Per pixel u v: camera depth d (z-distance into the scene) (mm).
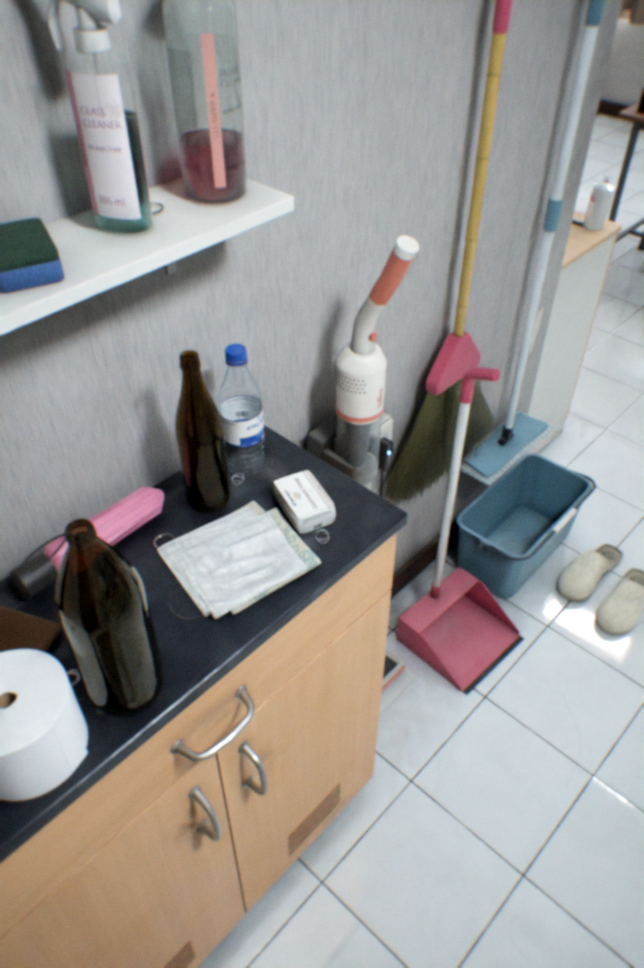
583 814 1701
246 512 1132
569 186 1802
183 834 1110
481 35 1293
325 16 1027
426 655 1972
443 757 1800
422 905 1562
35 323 918
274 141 1063
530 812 1704
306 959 1490
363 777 1645
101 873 983
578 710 1892
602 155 4745
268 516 1121
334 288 1318
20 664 826
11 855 817
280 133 1064
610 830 1675
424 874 1606
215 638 971
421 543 2159
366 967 1480
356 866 1618
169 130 931
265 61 989
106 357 1022
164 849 1087
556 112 1597
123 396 1076
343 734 1421
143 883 1088
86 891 976
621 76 5148
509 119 1477
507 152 1528
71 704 812
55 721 777
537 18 1390
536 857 1632
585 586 2123
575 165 1774
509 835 1667
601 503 2439
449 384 1661
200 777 1065
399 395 1665
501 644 2034
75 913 981
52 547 1023
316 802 1490
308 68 1047
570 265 2073
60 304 758
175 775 1007
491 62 1263
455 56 1268
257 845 1358
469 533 2076
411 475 1733
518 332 1976
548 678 1960
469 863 1623
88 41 721
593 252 2150
